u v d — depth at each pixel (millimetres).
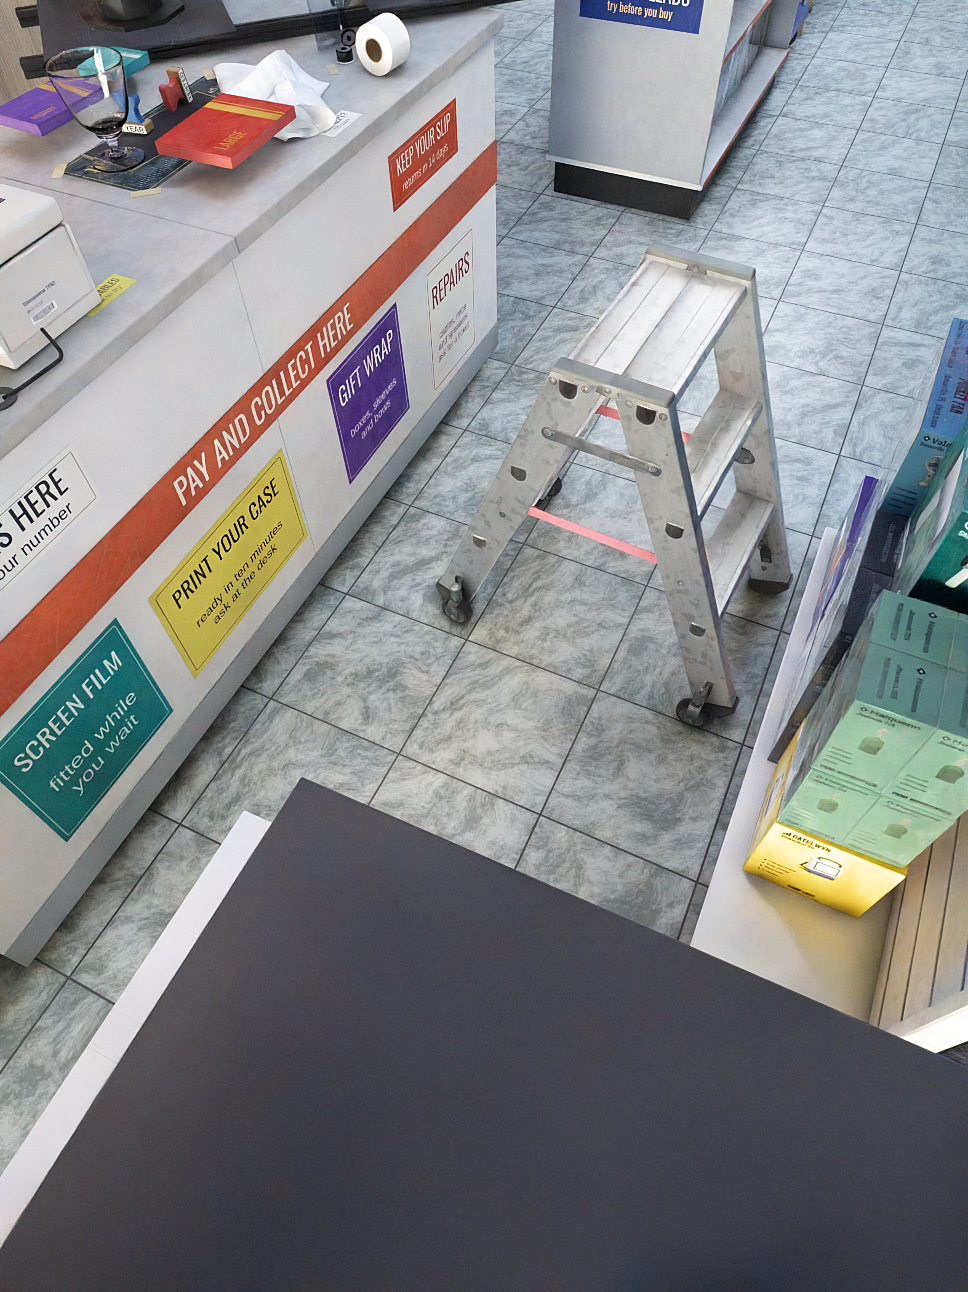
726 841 1556
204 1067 627
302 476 1745
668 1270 550
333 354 1685
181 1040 638
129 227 1310
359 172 1559
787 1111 602
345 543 2026
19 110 1430
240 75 1578
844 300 2722
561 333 2650
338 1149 594
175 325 1264
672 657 1919
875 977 1411
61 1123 610
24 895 1399
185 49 1694
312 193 1454
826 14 4135
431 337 2071
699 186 2905
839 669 1261
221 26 1691
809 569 2064
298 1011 648
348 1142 596
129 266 1245
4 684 1196
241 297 1379
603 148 2950
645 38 2636
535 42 4007
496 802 1719
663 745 1788
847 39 3951
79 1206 577
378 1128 601
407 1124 602
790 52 3877
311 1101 612
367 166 1575
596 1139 594
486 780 1748
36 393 1074
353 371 1786
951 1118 597
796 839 1351
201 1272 555
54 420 1121
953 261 2841
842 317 2668
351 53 1652
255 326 1437
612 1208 571
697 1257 554
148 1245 564
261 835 736
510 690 1876
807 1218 565
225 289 1337
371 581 2070
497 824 1691
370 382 1870
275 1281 551
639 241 2956
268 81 1515
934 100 3557
